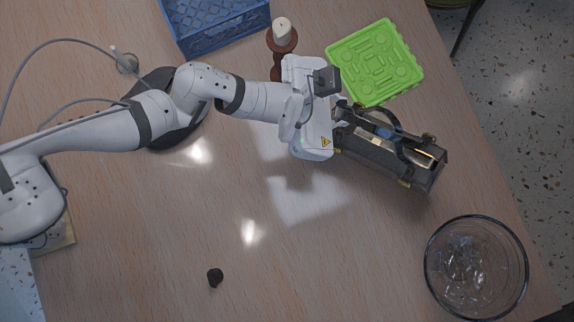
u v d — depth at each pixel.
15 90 1.183
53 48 1.203
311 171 1.147
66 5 1.224
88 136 0.578
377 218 1.127
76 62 1.196
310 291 1.097
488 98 2.010
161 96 0.660
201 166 1.149
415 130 1.166
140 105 0.626
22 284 1.870
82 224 1.123
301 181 1.143
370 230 1.122
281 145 1.158
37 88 1.184
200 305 1.091
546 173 1.953
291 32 0.972
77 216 1.127
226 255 1.111
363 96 1.170
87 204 1.132
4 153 0.489
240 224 1.124
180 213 1.128
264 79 1.189
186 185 1.140
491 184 1.142
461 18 2.076
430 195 1.137
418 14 1.221
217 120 1.169
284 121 0.758
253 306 1.090
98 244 1.115
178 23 1.215
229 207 1.131
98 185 1.140
